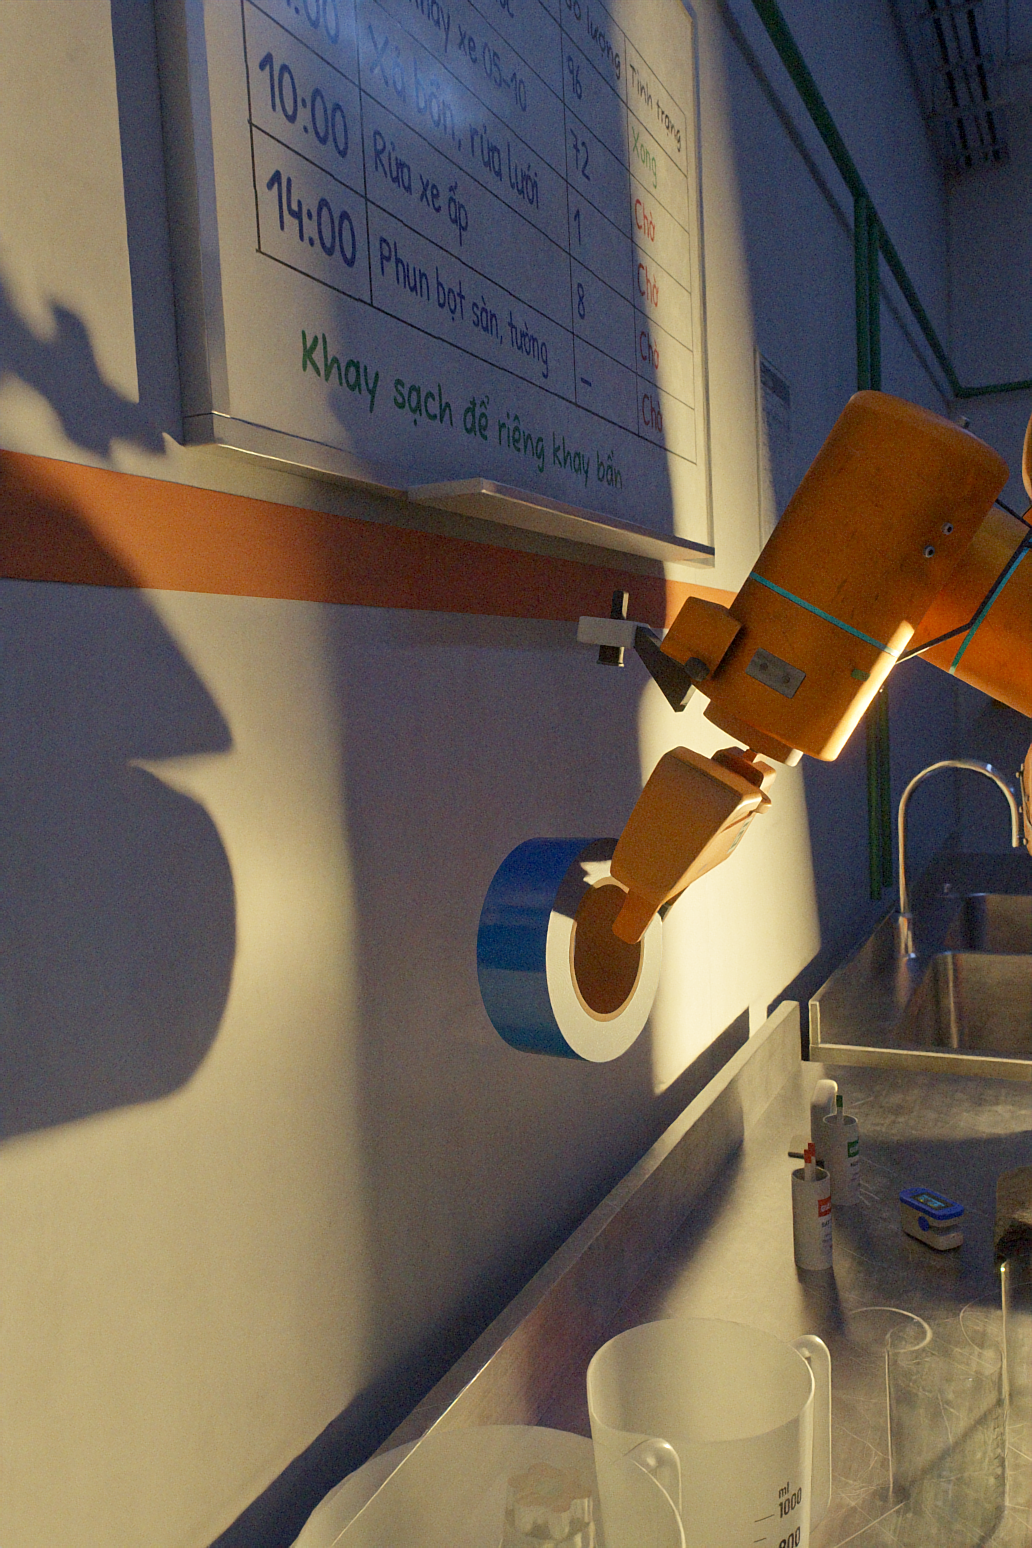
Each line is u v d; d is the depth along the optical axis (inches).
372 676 31.92
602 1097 46.38
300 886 28.92
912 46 130.68
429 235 33.66
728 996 62.37
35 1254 21.65
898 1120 55.61
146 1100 24.19
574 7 43.35
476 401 36.11
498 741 38.62
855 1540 28.97
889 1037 68.32
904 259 124.13
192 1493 25.32
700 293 56.83
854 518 26.01
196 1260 25.48
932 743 141.83
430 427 33.58
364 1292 31.26
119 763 23.61
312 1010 29.31
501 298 37.73
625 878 26.30
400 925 33.06
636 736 50.29
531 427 39.64
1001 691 29.47
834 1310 39.34
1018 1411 33.67
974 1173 49.46
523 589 40.34
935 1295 40.01
